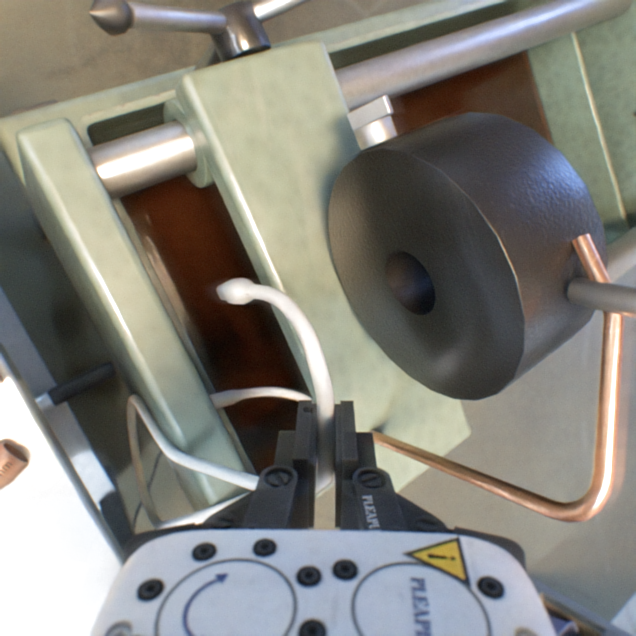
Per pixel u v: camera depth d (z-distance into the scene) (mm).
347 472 169
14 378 277
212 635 103
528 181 222
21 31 1006
